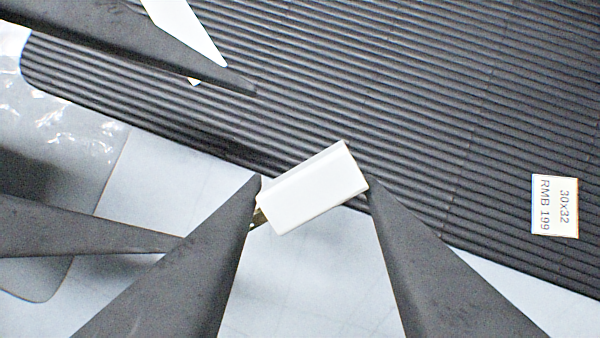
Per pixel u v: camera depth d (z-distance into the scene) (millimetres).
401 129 239
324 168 151
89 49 266
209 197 244
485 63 243
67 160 255
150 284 96
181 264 105
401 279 102
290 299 229
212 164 247
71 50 267
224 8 263
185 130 249
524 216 224
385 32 251
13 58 273
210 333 90
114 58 263
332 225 235
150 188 248
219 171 246
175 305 88
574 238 219
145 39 151
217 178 245
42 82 264
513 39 244
